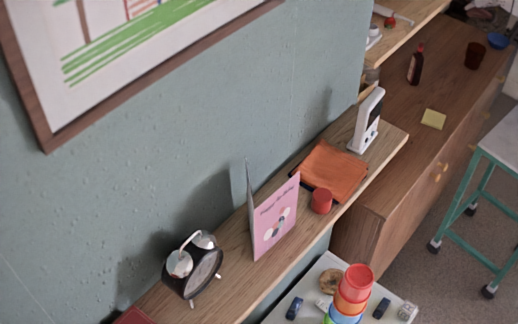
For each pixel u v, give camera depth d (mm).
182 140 667
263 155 882
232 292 792
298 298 1391
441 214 2369
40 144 460
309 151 1004
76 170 532
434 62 1890
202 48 580
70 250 589
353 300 1098
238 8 605
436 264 2177
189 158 702
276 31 713
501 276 1902
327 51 876
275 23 700
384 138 1031
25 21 381
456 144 1872
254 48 691
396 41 1281
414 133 1613
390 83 1792
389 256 1883
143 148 609
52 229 545
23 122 441
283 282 1384
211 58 626
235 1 593
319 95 943
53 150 473
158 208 702
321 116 1002
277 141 899
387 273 2152
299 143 981
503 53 1956
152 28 507
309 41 806
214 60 633
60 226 554
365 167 968
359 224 1500
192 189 750
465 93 1762
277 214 795
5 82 403
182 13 531
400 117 1666
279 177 958
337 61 931
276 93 807
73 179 535
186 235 806
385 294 1412
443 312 2011
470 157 2632
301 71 837
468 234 2285
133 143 589
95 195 579
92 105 496
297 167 950
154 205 690
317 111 973
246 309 771
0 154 436
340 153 991
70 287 623
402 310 1334
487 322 1967
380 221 1424
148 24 500
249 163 855
